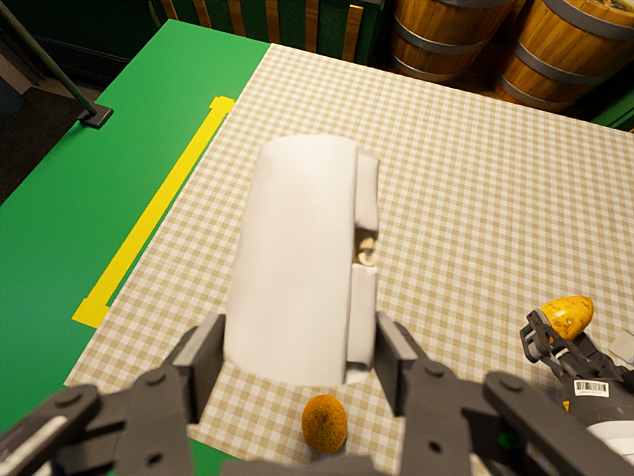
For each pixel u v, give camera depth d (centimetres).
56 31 131.0
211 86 71.2
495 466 7.0
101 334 47.0
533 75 92.8
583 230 57.5
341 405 42.4
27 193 57.4
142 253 53.0
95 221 55.3
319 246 10.2
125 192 58.2
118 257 52.5
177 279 51.1
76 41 132.8
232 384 44.6
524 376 46.3
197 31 79.8
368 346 9.8
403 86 73.1
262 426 42.5
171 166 61.1
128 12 109.6
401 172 62.1
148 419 6.1
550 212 59.0
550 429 5.9
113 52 131.7
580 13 75.3
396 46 101.4
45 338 46.6
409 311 50.0
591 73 85.3
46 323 47.5
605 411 24.5
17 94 156.5
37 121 154.1
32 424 5.9
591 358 34.4
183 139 64.2
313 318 9.6
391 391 9.1
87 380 44.2
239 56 76.1
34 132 151.0
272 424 42.6
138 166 60.8
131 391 7.0
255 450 41.3
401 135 66.4
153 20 109.4
